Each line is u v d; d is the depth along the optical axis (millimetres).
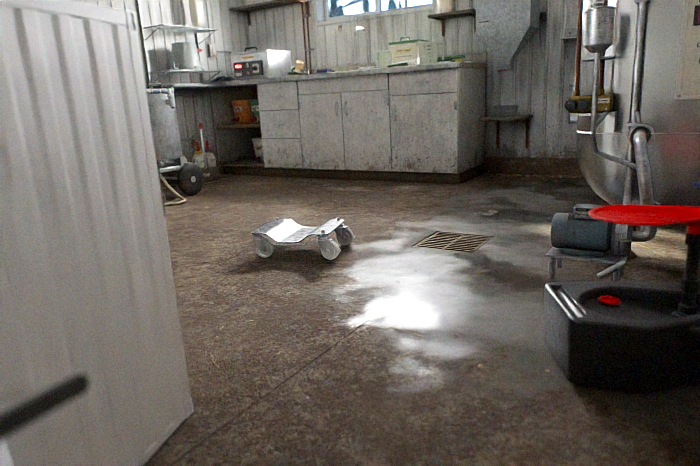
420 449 1091
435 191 3883
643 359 1204
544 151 4273
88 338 935
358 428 1172
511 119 3993
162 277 1150
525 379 1329
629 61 1861
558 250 2028
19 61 798
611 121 1941
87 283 936
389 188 4114
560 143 4193
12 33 786
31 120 820
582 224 1928
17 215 794
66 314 892
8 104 775
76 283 906
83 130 920
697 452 1036
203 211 3640
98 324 966
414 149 4183
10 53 783
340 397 1296
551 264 1990
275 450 1114
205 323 1779
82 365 928
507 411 1202
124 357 1029
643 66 1841
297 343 1595
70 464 899
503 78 4309
